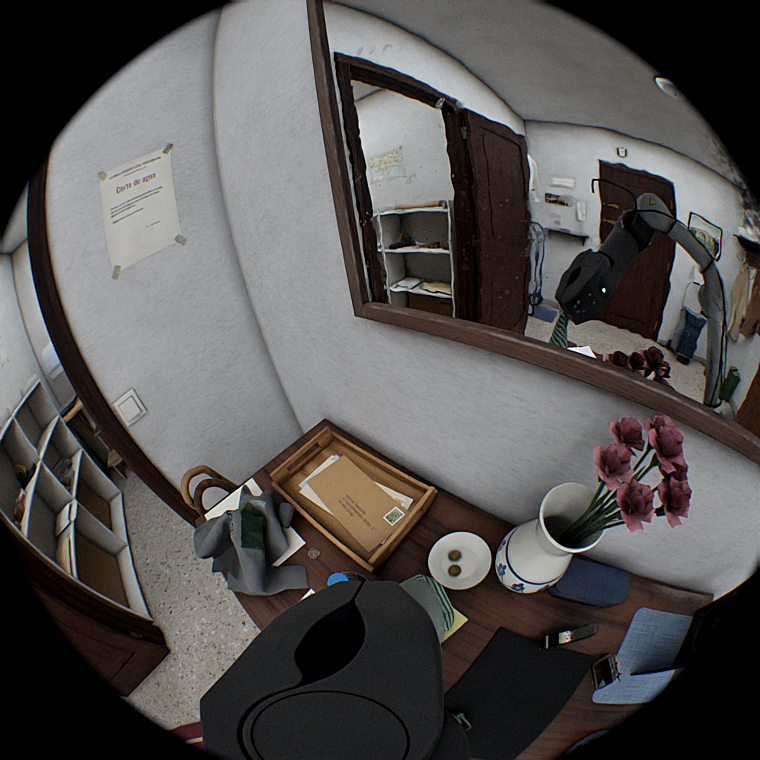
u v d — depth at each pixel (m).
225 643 0.641
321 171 0.285
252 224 0.472
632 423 0.151
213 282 0.586
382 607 0.080
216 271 0.580
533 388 0.271
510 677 0.181
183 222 0.448
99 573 0.537
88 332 0.330
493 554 0.382
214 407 0.700
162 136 0.258
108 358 0.397
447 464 0.464
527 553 0.240
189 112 0.266
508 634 0.250
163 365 0.539
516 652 0.218
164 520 1.215
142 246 0.385
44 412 0.651
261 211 0.425
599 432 0.231
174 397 0.587
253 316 0.720
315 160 0.278
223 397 0.718
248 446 0.835
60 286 0.216
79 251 0.234
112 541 0.838
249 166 0.367
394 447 0.561
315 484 0.545
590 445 0.247
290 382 0.792
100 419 0.390
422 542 0.427
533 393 0.274
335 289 0.410
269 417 0.876
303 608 0.077
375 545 0.422
